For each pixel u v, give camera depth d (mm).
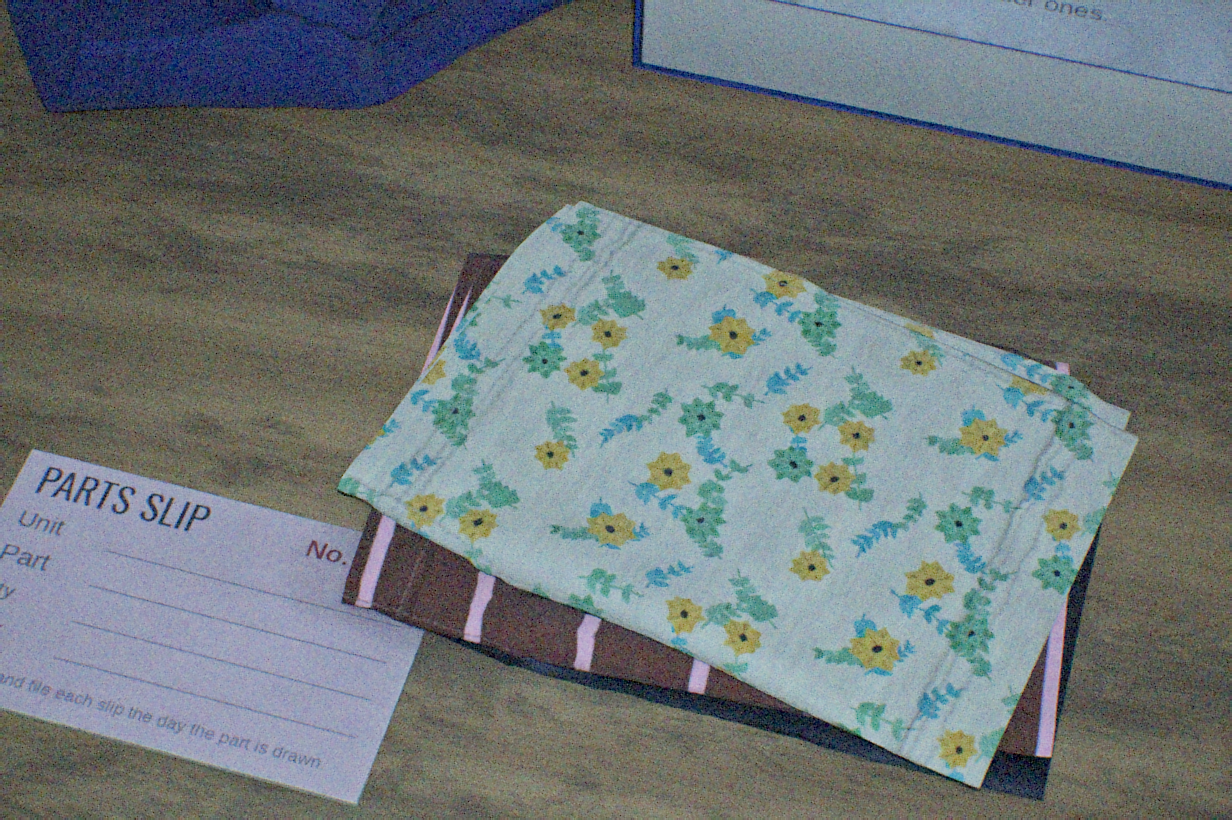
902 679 648
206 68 772
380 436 694
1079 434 701
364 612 677
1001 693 647
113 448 712
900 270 763
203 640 670
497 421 698
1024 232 774
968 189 785
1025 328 750
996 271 764
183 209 769
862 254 766
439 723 659
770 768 654
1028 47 765
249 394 725
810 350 717
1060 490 689
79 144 785
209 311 744
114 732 652
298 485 706
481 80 808
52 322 740
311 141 789
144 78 767
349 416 722
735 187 782
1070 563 674
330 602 679
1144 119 774
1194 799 652
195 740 651
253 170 780
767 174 786
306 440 716
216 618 674
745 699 654
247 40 774
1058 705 663
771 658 647
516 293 727
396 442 692
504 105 801
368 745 652
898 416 703
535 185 780
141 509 696
